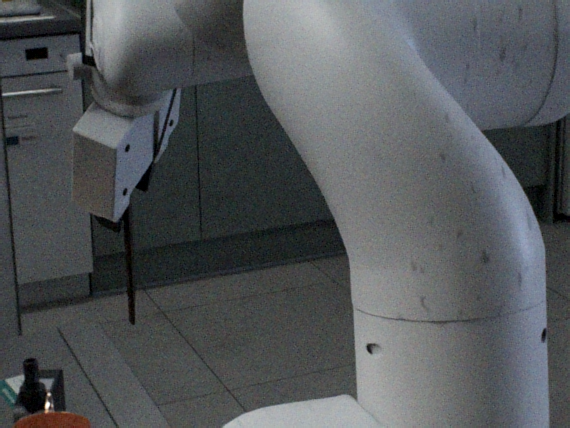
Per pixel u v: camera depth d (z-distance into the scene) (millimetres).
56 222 4189
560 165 4981
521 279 501
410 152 485
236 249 4573
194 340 4003
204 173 4380
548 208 5009
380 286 506
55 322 4170
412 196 488
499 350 499
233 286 4449
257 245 4604
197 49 864
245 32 547
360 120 488
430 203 488
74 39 4063
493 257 493
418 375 501
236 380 3715
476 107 557
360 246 509
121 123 988
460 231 489
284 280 4495
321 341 3973
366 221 501
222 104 4346
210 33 729
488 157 495
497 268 494
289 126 523
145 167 1060
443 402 499
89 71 974
